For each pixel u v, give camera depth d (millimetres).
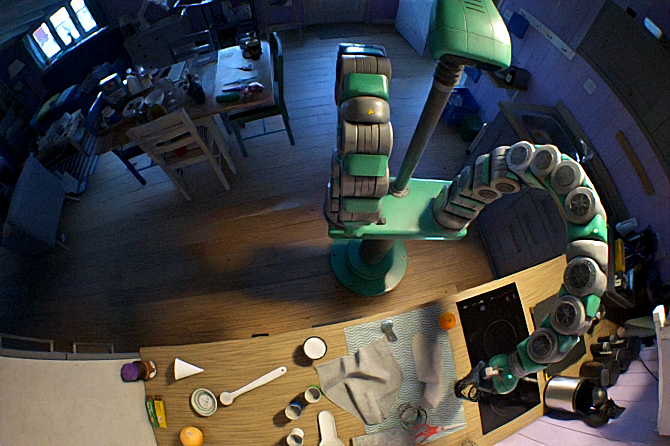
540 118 1231
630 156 776
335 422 686
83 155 2260
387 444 628
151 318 1631
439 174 2073
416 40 2683
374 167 443
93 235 1872
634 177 789
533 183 516
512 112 1191
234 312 1671
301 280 1755
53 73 1928
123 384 599
